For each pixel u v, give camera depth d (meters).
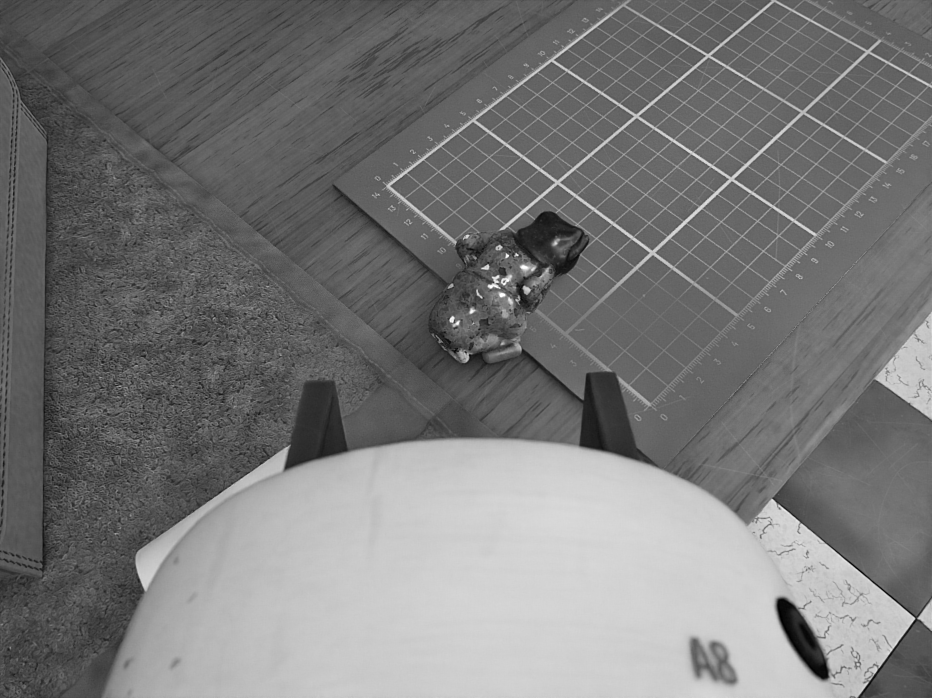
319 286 0.278
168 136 0.322
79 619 0.227
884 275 0.272
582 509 0.066
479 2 0.350
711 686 0.055
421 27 0.344
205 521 0.076
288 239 0.293
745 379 0.253
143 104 0.331
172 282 0.282
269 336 0.269
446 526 0.063
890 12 0.333
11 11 0.365
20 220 0.274
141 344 0.270
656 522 0.067
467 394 0.259
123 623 0.226
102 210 0.300
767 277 0.271
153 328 0.273
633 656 0.055
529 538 0.062
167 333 0.272
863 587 0.917
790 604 0.069
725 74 0.317
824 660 0.067
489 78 0.323
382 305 0.277
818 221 0.281
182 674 0.059
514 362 0.264
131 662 0.065
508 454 0.072
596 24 0.335
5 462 0.220
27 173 0.289
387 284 0.281
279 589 0.061
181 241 0.290
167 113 0.328
